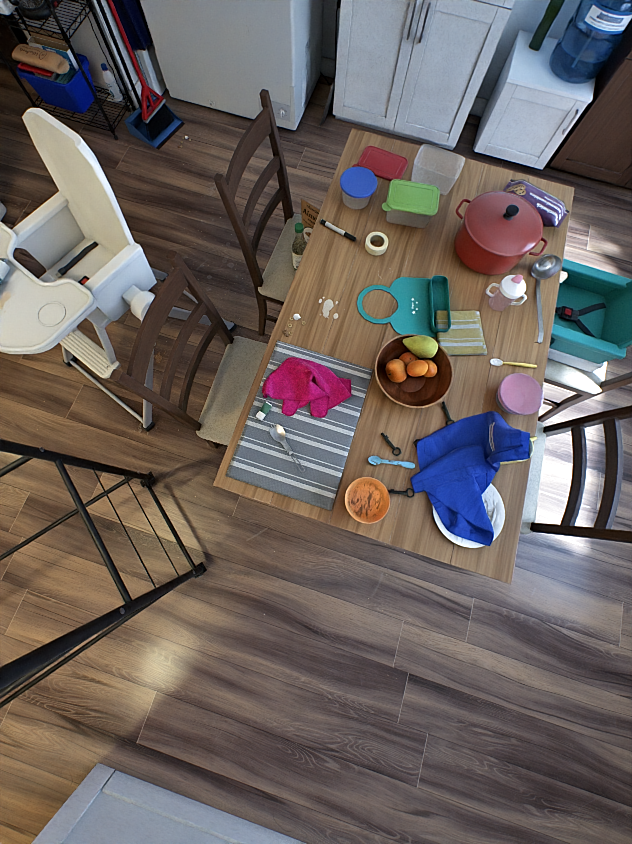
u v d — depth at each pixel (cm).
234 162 110.3
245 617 158.2
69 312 110.1
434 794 143.6
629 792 145.6
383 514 93.6
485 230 108.0
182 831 128.5
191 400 183.4
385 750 147.0
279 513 170.1
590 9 162.8
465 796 143.7
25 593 158.3
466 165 131.6
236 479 99.6
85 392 182.9
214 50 200.6
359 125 235.2
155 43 206.6
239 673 152.6
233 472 100.1
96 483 171.4
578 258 212.7
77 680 150.3
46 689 149.2
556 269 116.9
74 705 148.0
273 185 220.5
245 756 145.1
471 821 141.7
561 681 155.2
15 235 116.4
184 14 189.2
